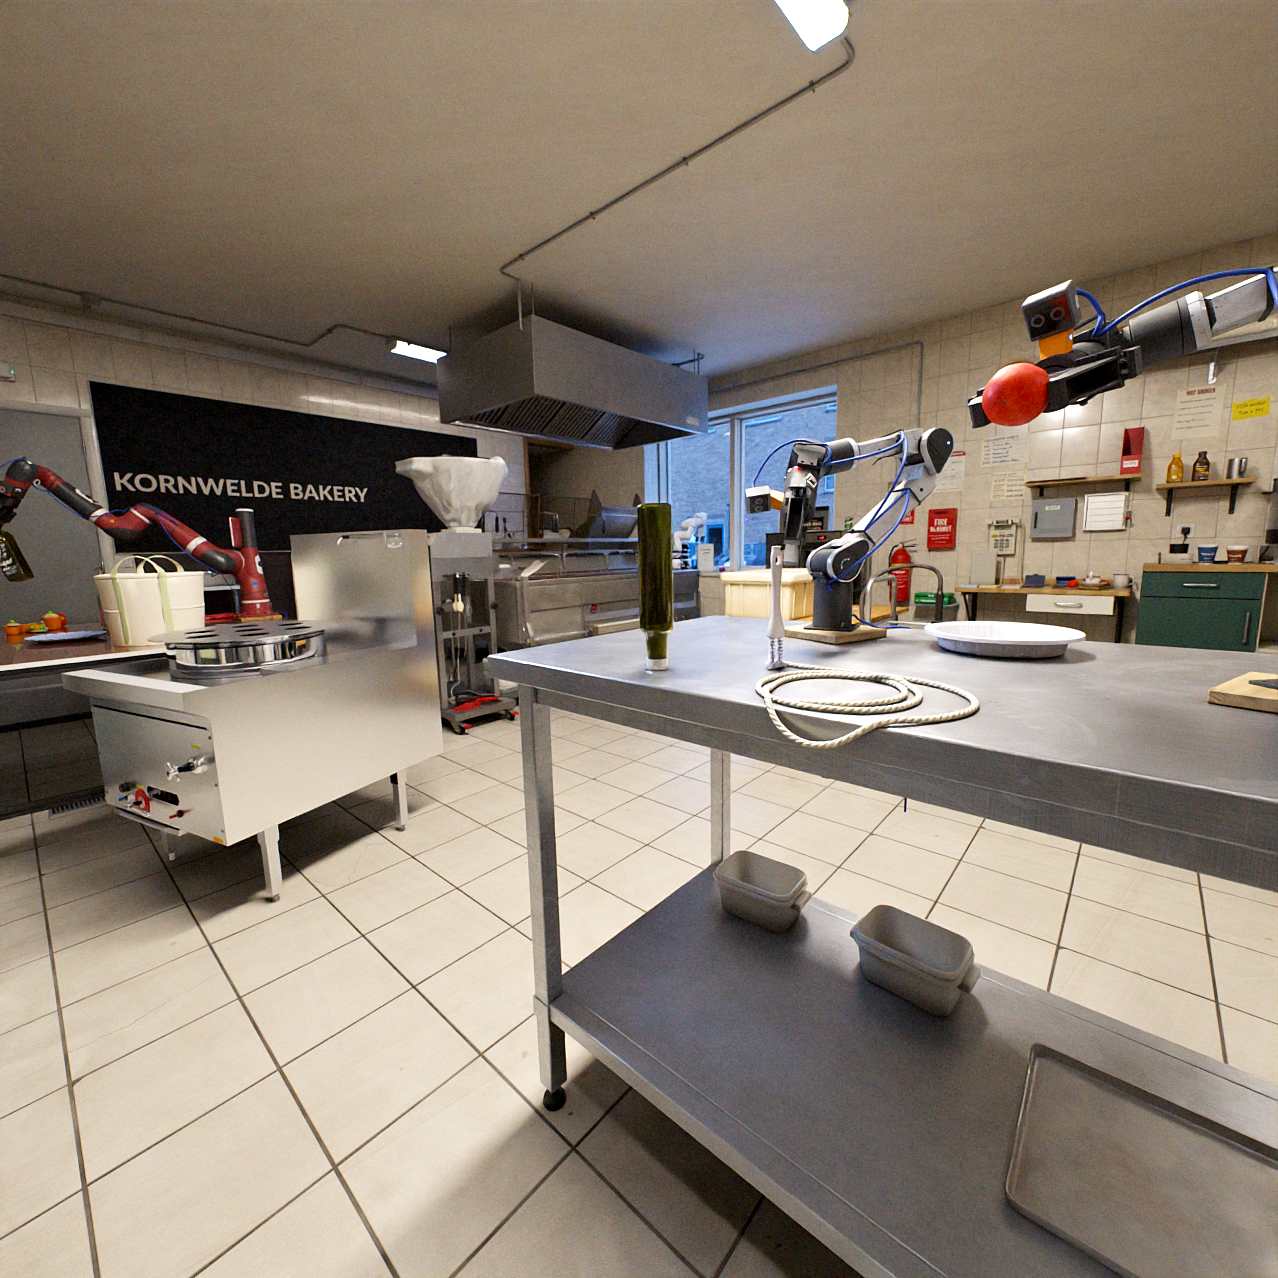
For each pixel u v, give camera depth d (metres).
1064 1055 0.909
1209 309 0.588
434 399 5.677
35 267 3.234
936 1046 0.950
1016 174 2.616
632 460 6.475
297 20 1.786
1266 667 0.757
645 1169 0.994
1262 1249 0.668
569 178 2.571
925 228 3.046
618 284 3.605
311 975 1.476
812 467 0.993
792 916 1.253
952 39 1.907
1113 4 1.796
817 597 1.081
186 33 1.821
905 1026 0.991
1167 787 0.413
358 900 1.793
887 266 3.452
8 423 3.597
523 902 1.763
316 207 2.741
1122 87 2.127
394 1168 1.006
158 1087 1.171
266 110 2.141
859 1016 1.015
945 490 4.406
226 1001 1.395
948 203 2.827
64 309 3.739
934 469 1.053
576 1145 1.039
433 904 1.764
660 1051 0.953
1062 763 0.454
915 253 3.306
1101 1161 0.766
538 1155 1.022
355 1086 1.163
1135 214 2.961
